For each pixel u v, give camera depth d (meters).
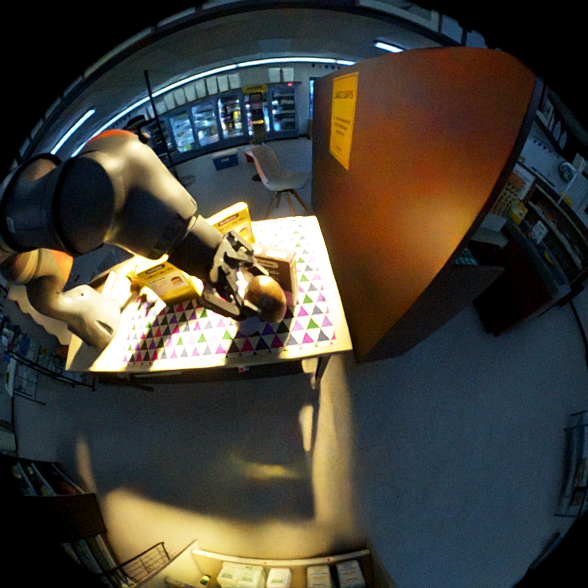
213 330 0.516
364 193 0.698
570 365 1.029
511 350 1.240
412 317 0.638
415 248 0.473
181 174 3.207
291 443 1.011
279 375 0.992
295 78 2.390
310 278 0.598
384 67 0.188
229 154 2.696
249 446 0.991
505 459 0.774
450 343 1.296
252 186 2.396
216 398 1.120
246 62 1.353
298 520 0.759
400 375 1.198
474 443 0.915
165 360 0.470
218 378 0.974
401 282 0.587
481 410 1.028
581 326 1.267
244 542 0.635
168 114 2.183
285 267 0.397
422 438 0.991
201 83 1.694
